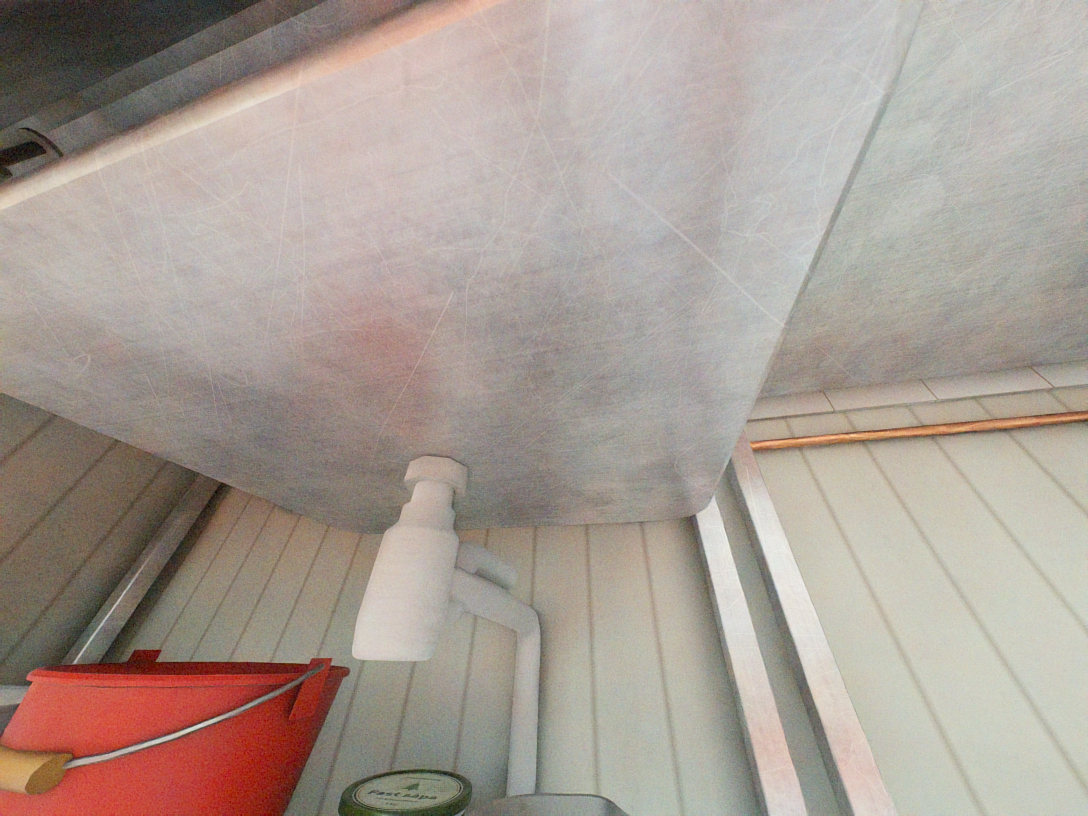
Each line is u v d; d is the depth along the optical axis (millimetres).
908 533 458
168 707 225
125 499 714
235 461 328
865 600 427
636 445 280
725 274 153
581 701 437
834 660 353
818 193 125
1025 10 249
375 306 173
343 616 583
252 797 245
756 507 460
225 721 238
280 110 110
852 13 90
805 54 96
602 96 105
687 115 108
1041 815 309
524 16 92
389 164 121
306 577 647
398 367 210
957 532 445
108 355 209
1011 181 337
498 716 449
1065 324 475
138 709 220
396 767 443
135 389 237
